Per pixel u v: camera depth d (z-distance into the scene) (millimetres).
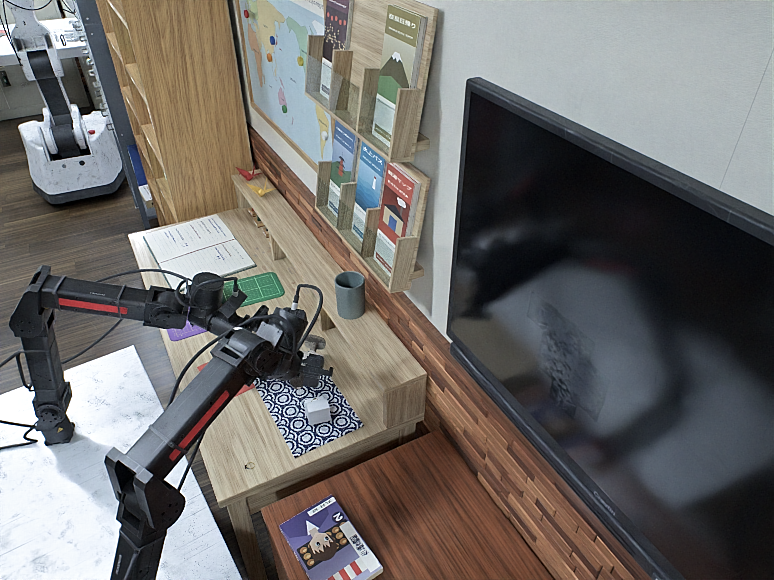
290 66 1465
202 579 1079
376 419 1316
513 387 828
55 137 3399
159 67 1767
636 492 656
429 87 931
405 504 1135
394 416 1282
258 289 1702
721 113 516
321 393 1375
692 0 509
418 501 1140
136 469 777
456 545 1067
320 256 1610
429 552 1057
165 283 1733
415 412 1313
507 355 817
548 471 924
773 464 489
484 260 798
